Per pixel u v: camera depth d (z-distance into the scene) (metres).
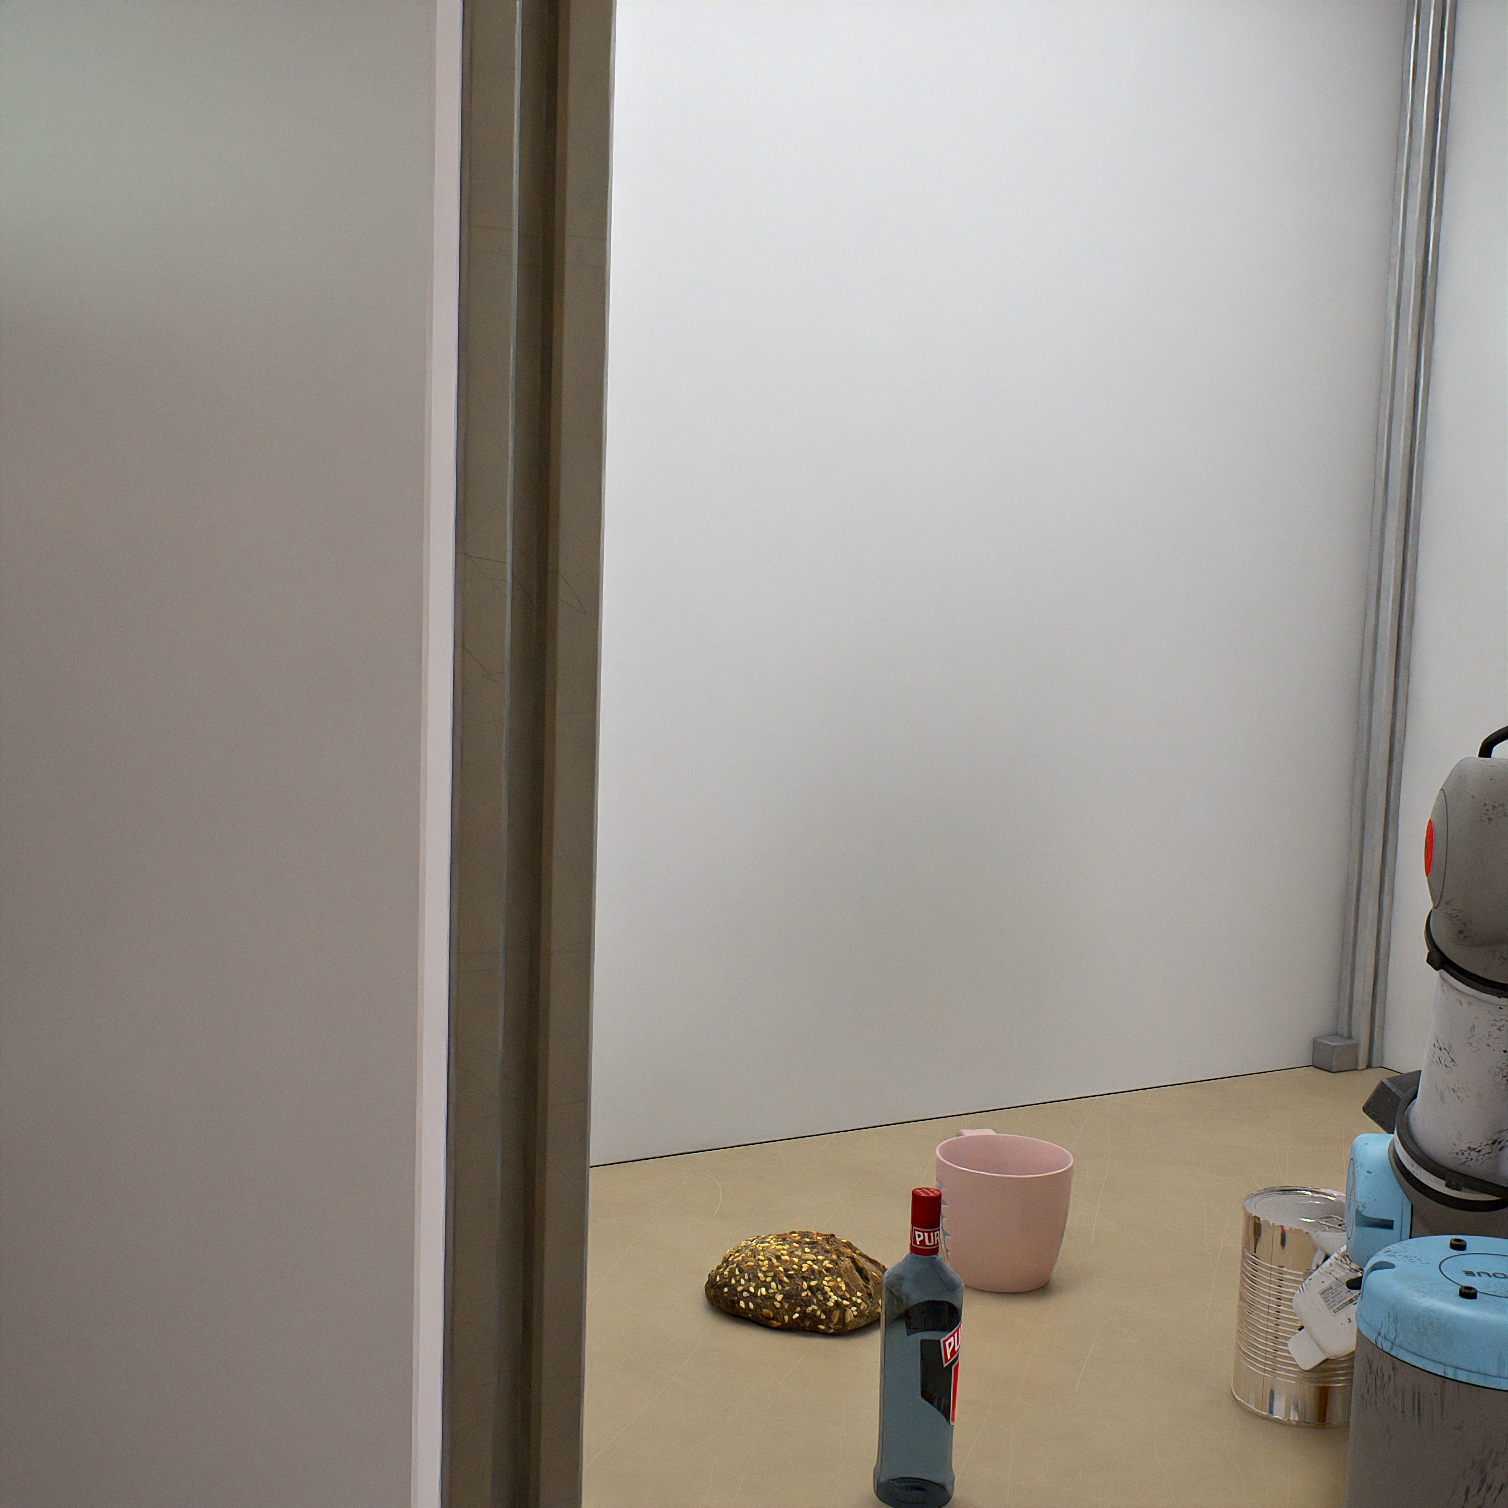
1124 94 1.643
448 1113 0.387
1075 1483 1.047
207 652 0.499
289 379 0.436
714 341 1.491
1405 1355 0.654
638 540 1.480
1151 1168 1.562
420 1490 0.393
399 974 0.389
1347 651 1.837
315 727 0.428
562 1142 0.398
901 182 1.552
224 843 0.492
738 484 1.514
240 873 0.480
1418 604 1.825
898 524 1.587
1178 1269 1.352
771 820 1.563
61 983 0.664
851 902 1.608
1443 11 1.766
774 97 1.491
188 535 0.511
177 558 0.521
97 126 0.582
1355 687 1.847
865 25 1.520
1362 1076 1.845
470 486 0.373
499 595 0.378
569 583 0.385
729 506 1.513
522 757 0.392
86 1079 0.636
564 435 0.381
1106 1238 1.406
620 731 1.491
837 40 1.510
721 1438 1.084
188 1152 0.530
